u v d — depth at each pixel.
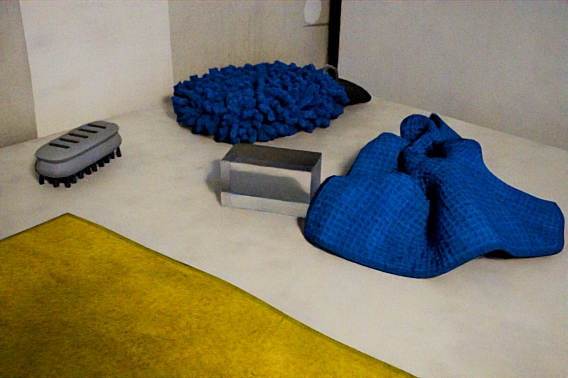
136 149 0.823
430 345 0.506
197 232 0.647
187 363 0.477
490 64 0.968
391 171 0.730
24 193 0.711
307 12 1.152
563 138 0.930
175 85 0.899
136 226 0.655
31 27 0.802
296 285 0.572
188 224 0.661
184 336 0.503
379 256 0.605
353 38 1.113
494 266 0.606
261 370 0.471
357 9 1.091
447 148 0.684
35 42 0.811
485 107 0.994
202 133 0.875
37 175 0.751
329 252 0.621
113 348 0.489
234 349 0.490
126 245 0.614
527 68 0.934
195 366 0.474
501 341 0.512
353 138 0.872
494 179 0.675
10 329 0.505
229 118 0.817
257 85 0.904
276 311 0.531
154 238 0.635
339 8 1.213
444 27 0.999
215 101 0.847
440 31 1.005
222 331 0.508
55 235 0.626
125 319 0.519
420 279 0.585
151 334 0.504
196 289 0.555
